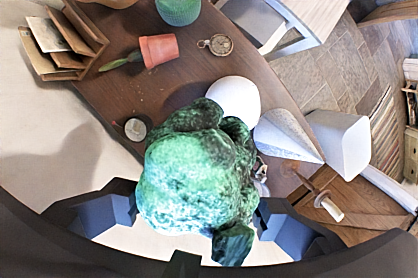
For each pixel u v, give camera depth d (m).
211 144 0.055
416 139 0.963
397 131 1.194
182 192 0.053
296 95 1.070
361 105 1.093
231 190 0.057
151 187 0.056
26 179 0.119
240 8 0.658
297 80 1.031
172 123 0.074
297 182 0.376
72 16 0.205
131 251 0.191
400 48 0.792
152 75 0.282
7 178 0.092
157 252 0.226
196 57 0.274
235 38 0.262
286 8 0.308
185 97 0.299
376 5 0.643
